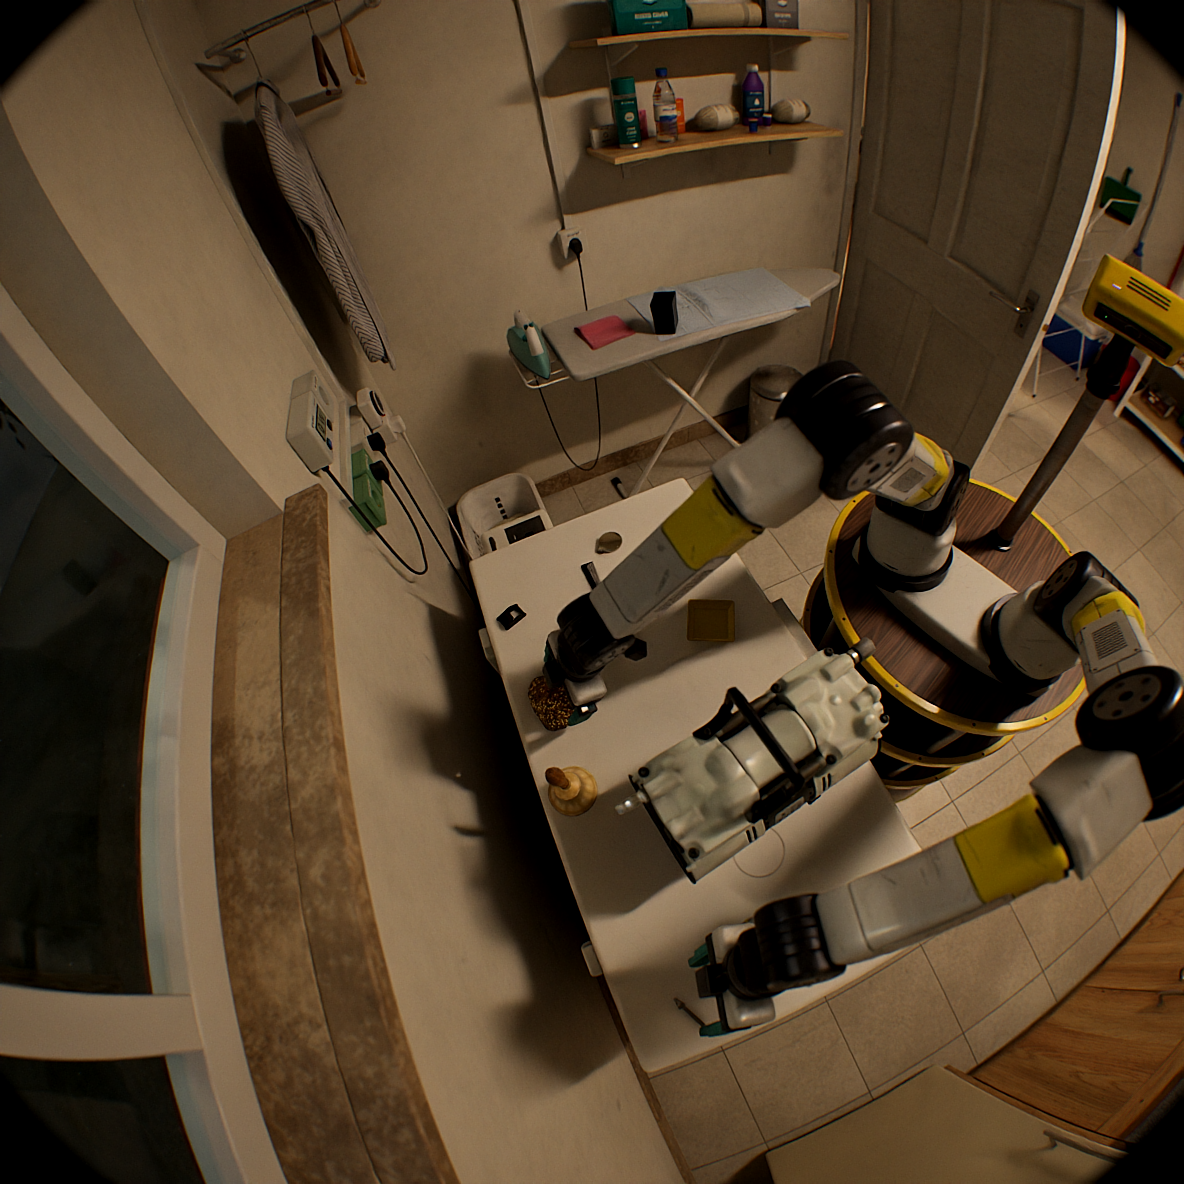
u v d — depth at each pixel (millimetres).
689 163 1364
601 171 1314
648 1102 997
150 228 429
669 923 667
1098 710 309
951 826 1333
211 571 577
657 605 524
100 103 292
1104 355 494
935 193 1229
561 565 1047
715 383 2169
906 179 1308
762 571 1946
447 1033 460
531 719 876
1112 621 413
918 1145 626
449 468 2021
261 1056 290
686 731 824
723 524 458
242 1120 236
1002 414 1360
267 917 361
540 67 1005
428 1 780
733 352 2062
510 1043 578
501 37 917
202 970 306
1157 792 247
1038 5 476
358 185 1112
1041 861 268
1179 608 1491
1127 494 1841
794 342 2123
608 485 2314
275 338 801
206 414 507
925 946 1162
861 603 843
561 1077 656
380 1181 231
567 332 1535
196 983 292
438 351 1615
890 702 954
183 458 521
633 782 649
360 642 755
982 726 691
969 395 1472
